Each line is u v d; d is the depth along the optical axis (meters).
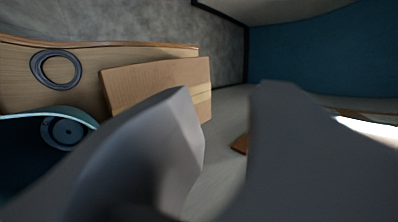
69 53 0.212
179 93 0.069
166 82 0.262
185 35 1.234
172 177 0.069
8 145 0.161
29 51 0.180
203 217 0.226
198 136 0.095
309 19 1.230
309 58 1.336
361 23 1.022
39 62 0.185
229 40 1.729
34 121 0.182
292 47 1.465
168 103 0.058
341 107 0.808
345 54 1.097
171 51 0.381
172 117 0.062
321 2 0.961
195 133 0.089
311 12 1.108
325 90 1.273
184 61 0.279
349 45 1.072
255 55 1.931
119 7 0.785
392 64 0.980
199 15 1.281
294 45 1.437
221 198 0.269
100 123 0.294
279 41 1.579
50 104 0.212
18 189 0.155
